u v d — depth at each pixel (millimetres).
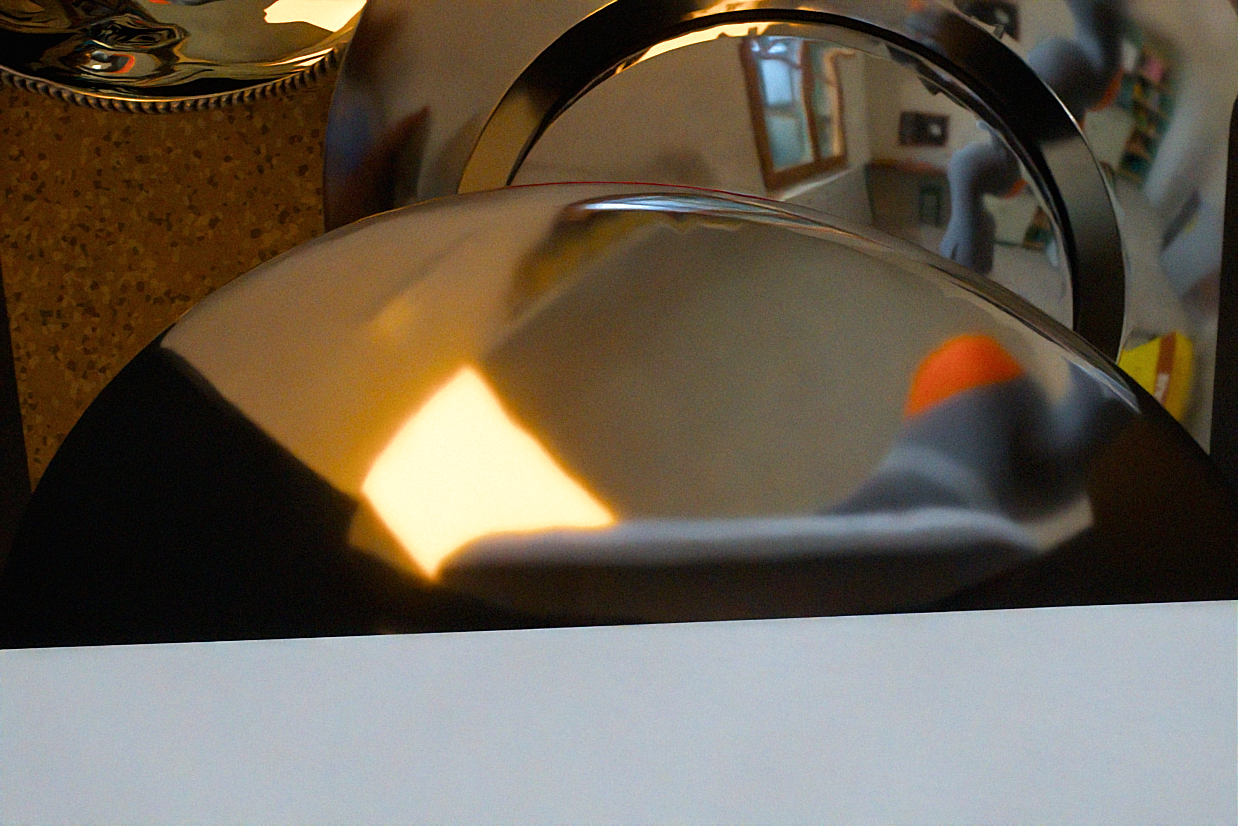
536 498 82
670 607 81
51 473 91
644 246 83
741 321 82
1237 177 104
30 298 542
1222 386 108
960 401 82
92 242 535
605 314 82
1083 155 135
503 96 139
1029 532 82
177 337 88
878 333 82
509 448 82
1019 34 134
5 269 545
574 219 83
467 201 84
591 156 133
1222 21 139
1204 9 138
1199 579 84
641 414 82
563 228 83
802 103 129
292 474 85
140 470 88
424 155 145
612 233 83
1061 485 82
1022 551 82
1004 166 132
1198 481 84
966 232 129
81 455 90
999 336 82
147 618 88
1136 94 137
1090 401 83
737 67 131
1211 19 138
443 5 143
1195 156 140
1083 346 83
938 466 82
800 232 82
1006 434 82
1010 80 134
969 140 131
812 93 130
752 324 82
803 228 83
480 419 82
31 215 542
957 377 82
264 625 85
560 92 138
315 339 85
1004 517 82
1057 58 135
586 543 82
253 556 85
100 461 89
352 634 84
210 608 86
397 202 148
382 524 83
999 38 133
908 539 81
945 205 129
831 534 81
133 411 89
